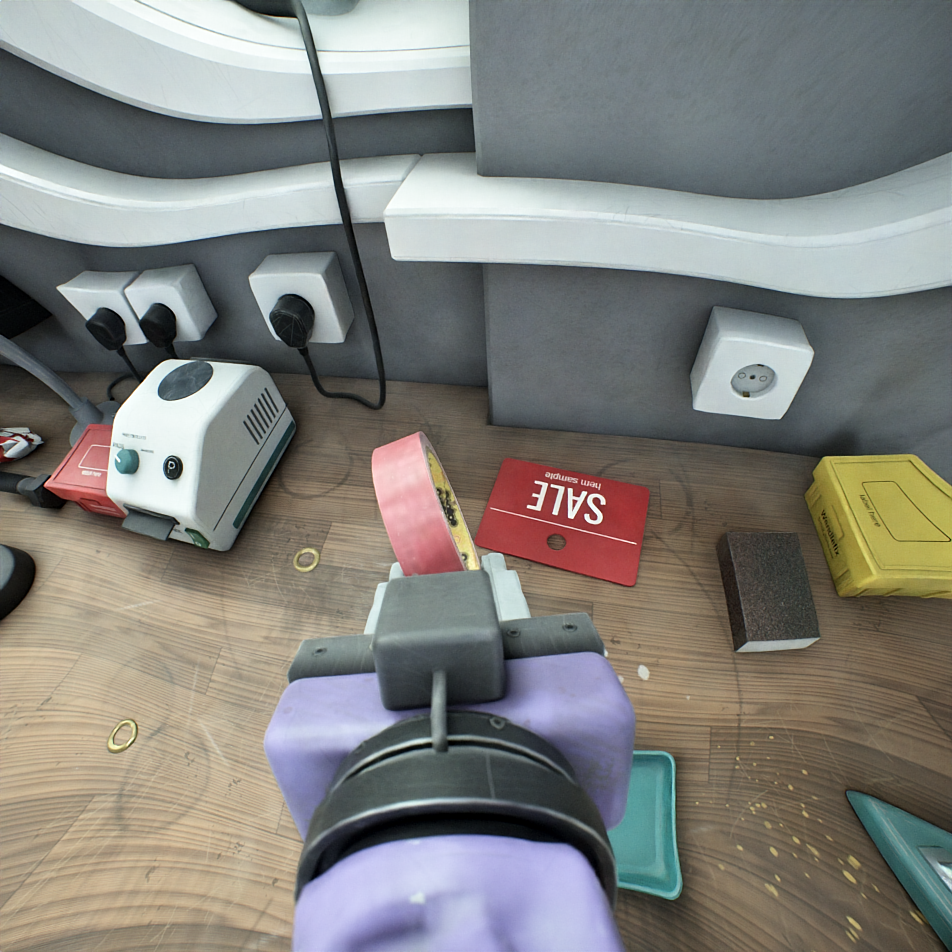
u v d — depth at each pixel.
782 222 0.278
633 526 0.458
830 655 0.373
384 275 0.483
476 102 0.283
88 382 0.671
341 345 0.572
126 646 0.428
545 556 0.447
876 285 0.280
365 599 0.441
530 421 0.535
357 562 0.463
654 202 0.295
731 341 0.353
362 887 0.072
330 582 0.453
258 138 0.373
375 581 0.450
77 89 0.388
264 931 0.306
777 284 0.292
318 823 0.090
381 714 0.120
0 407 0.651
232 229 0.396
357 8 0.368
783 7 0.247
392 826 0.090
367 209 0.369
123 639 0.432
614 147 0.291
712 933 0.291
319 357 0.595
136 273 0.509
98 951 0.319
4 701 0.409
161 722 0.385
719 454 0.500
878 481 0.398
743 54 0.253
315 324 0.493
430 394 0.582
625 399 0.484
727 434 0.496
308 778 0.115
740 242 0.276
